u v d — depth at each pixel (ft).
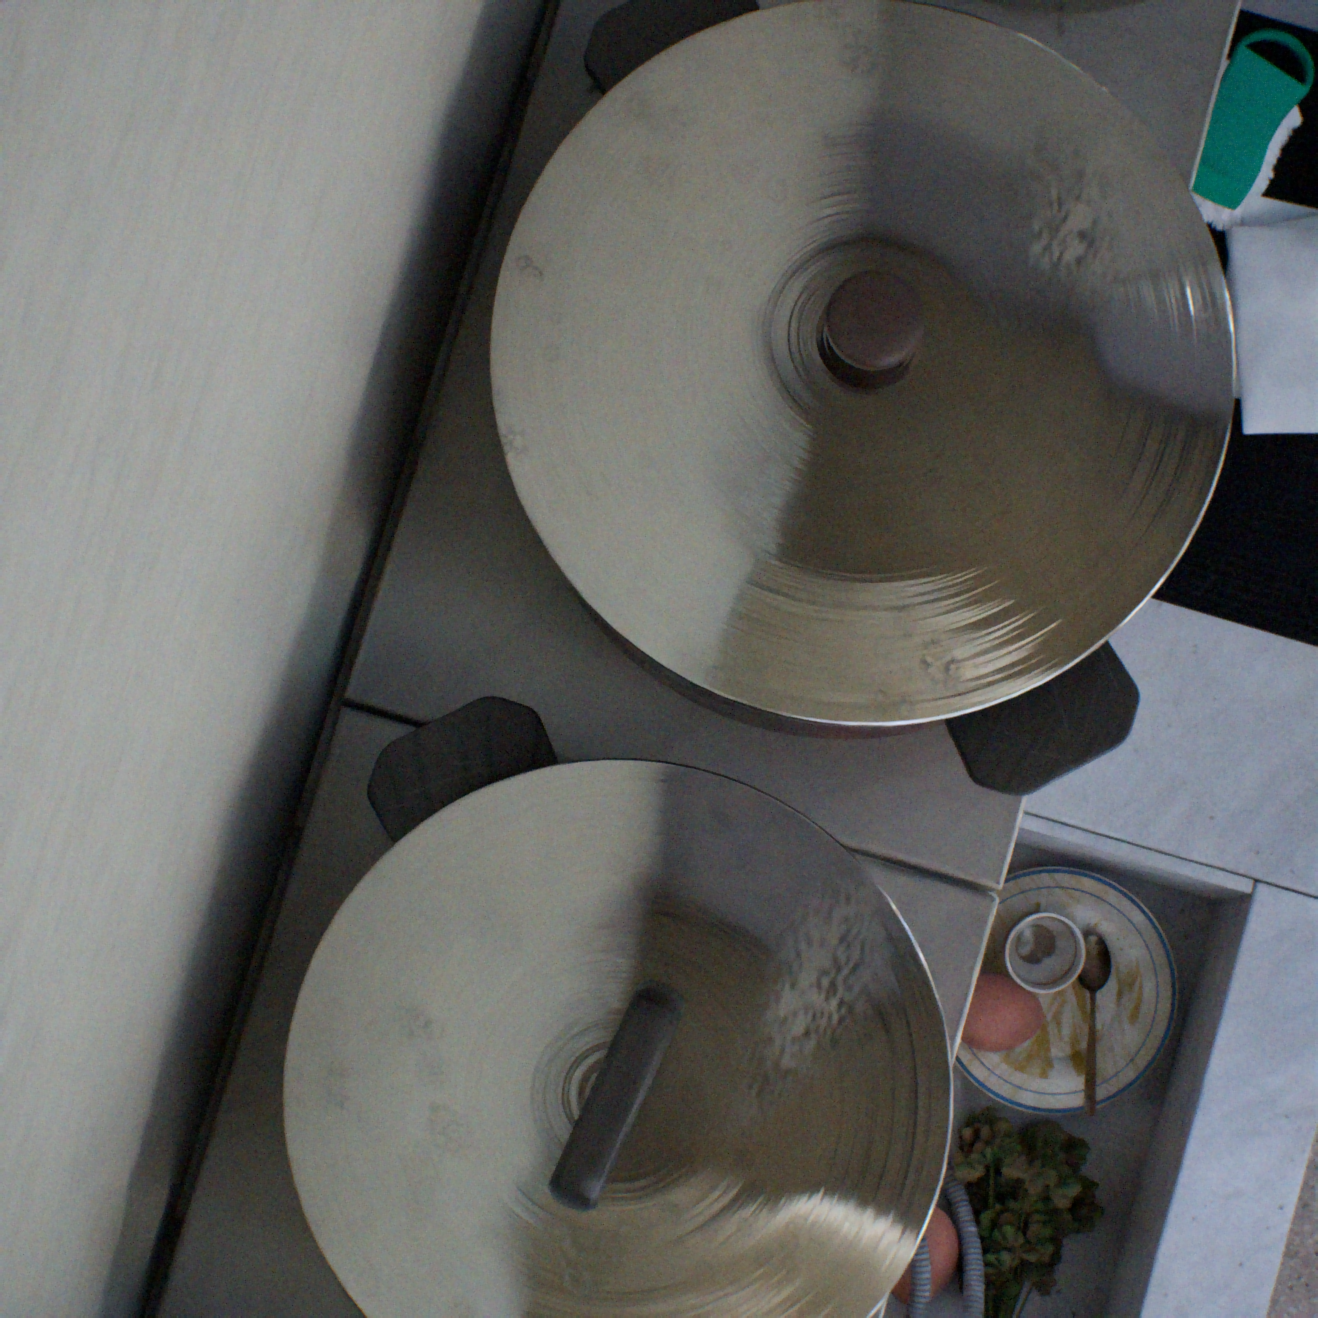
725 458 2.730
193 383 2.061
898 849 3.108
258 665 2.683
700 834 2.746
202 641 2.375
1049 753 2.823
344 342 2.642
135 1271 2.982
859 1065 2.704
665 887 2.718
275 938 3.096
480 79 2.997
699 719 3.128
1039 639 2.749
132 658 2.123
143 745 2.255
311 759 3.209
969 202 2.764
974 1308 6.272
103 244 1.698
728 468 2.729
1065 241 2.764
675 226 2.769
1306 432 6.316
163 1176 2.992
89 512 1.864
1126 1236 6.510
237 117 1.955
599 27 2.930
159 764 2.342
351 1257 2.704
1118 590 2.759
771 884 2.735
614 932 2.702
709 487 2.731
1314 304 6.330
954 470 2.724
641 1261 2.660
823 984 2.703
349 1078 2.712
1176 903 6.643
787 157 2.775
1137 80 3.231
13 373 1.585
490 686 3.134
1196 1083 6.230
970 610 2.735
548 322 2.787
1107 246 2.777
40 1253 2.422
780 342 2.735
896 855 3.109
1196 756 6.264
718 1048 2.680
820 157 2.773
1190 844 6.237
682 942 2.702
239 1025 3.182
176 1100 2.935
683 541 2.739
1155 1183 6.356
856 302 2.646
